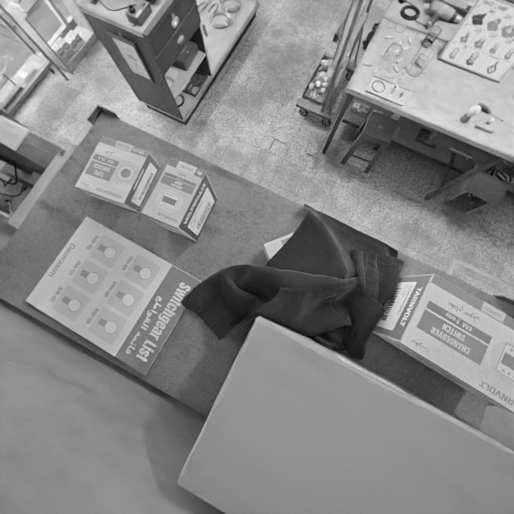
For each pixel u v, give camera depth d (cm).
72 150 81.9
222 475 21.5
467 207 229.0
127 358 36.0
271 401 22.6
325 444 22.0
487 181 201.8
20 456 19.7
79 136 243.0
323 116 230.5
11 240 39.9
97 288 38.0
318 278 32.5
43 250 39.6
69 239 39.9
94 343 36.4
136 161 37.6
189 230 34.8
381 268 37.5
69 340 38.4
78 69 258.2
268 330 23.8
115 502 19.9
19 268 39.0
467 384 28.5
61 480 19.5
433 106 155.8
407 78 159.8
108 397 30.7
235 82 255.2
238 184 41.8
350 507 21.0
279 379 23.0
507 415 90.0
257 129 244.6
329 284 32.5
